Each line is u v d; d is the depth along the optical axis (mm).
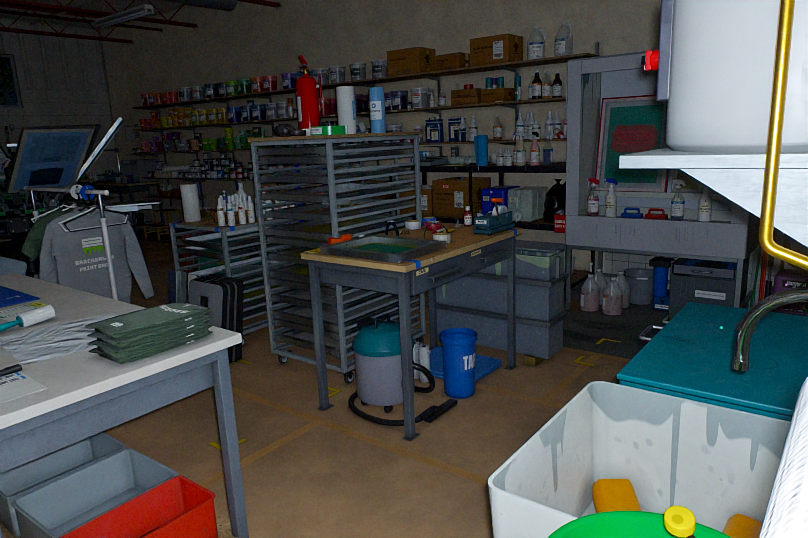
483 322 3980
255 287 4438
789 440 277
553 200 5148
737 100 804
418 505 2425
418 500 2458
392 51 6101
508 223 3573
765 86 776
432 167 5787
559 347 3870
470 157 5820
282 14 7467
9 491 2266
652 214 4365
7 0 6683
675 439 1391
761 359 1546
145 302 5745
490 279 3879
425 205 5992
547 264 3609
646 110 4791
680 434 1383
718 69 820
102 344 1659
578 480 1430
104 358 1681
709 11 822
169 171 8979
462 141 5831
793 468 238
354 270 2949
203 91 8490
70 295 2420
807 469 226
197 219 4567
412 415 2933
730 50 802
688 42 867
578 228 4689
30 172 5291
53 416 1459
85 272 3647
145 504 1963
